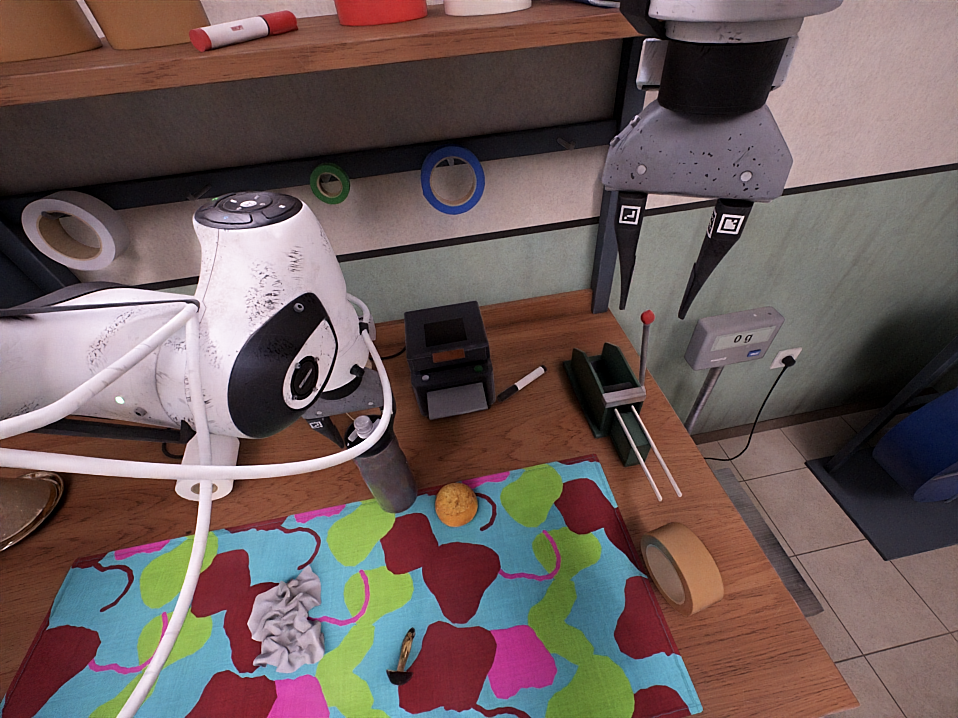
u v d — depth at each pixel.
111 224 0.663
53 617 0.622
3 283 0.687
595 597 0.596
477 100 0.713
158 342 0.206
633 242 0.289
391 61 0.409
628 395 0.729
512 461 0.763
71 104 0.618
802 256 1.116
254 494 0.748
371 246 0.866
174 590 0.639
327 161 0.702
